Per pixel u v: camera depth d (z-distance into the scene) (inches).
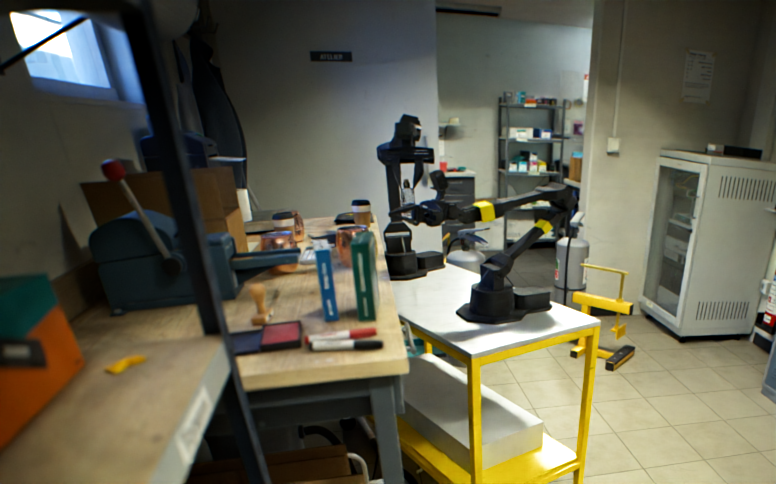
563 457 72.63
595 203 130.09
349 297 44.28
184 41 74.72
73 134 42.69
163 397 21.14
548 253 213.97
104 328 37.86
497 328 57.89
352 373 33.41
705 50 114.41
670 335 139.63
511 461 71.25
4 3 17.00
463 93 187.43
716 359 127.73
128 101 59.55
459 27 173.62
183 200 23.23
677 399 108.28
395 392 37.77
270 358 33.28
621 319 148.03
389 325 38.70
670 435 96.10
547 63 188.98
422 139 107.94
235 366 28.29
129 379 22.52
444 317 60.30
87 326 38.25
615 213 133.09
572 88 196.31
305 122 99.09
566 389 109.29
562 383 111.54
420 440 74.52
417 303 64.36
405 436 75.22
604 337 135.33
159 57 19.27
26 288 19.56
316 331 37.41
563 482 82.68
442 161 192.90
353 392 35.15
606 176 126.72
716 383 116.03
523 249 58.97
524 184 214.81
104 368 23.05
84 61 55.87
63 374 21.78
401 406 38.56
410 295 67.07
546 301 63.49
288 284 47.60
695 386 114.02
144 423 19.32
